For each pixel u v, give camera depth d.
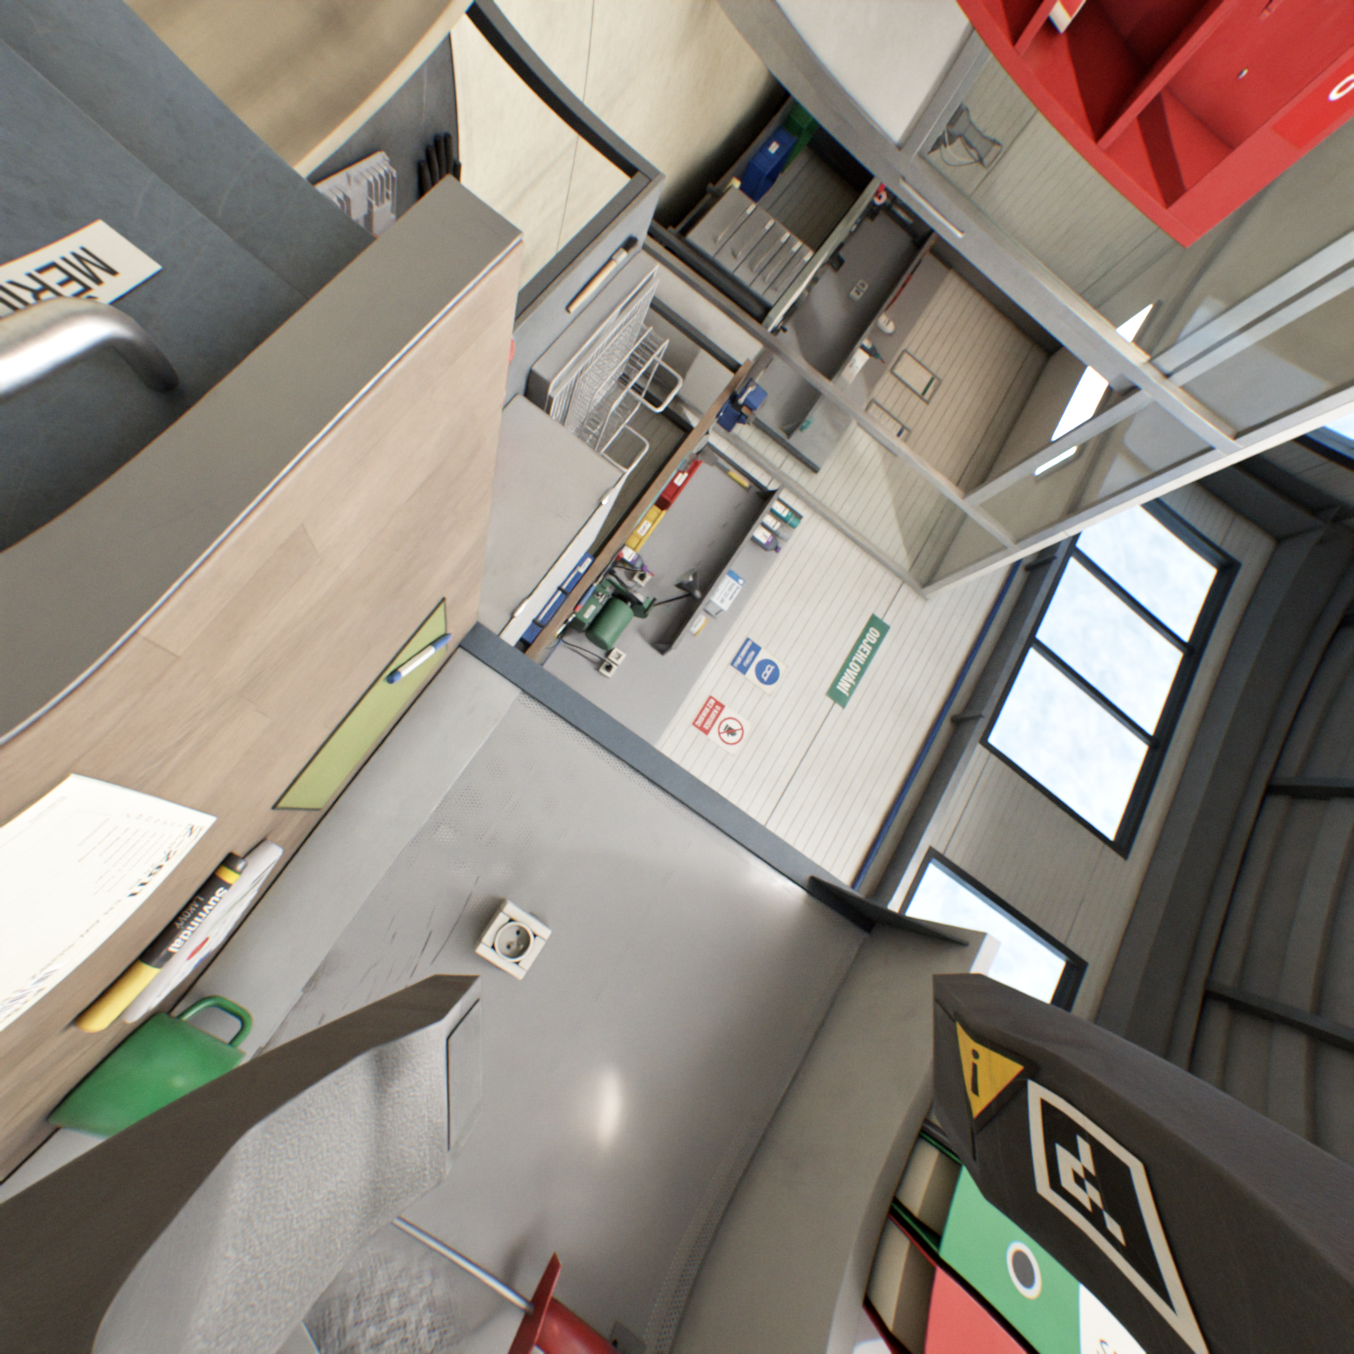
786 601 3.966
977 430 4.595
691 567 3.794
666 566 3.754
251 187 0.318
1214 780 4.484
